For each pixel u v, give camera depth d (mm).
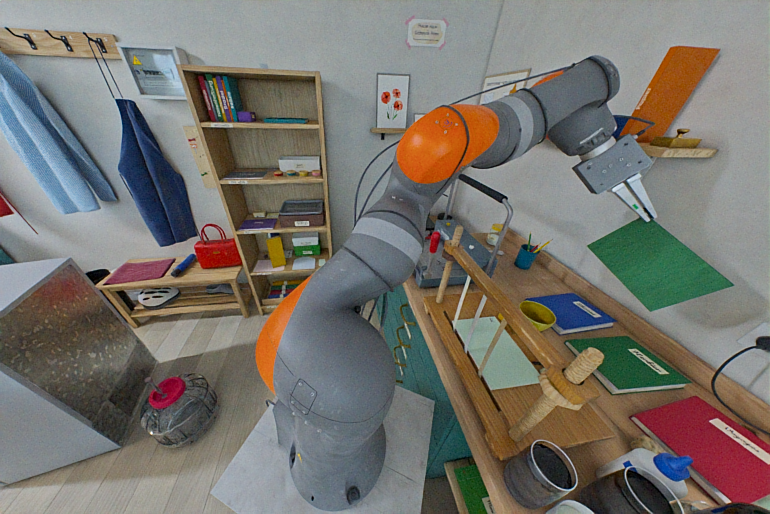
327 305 352
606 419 539
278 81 1285
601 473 445
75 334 1000
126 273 1594
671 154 570
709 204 603
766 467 450
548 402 380
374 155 1600
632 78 741
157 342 1633
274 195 1630
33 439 927
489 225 1466
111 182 1464
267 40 1206
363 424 300
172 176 1473
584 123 506
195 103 1077
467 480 842
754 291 545
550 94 451
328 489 452
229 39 1184
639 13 716
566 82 448
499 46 1297
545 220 1075
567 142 543
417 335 919
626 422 535
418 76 1385
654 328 703
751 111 536
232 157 1447
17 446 920
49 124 1222
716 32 577
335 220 1832
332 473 432
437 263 963
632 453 397
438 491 1037
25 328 828
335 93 1373
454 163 397
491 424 489
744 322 561
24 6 1033
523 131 453
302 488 481
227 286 1871
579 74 447
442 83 1422
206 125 1113
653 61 691
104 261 1748
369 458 477
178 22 1126
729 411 561
